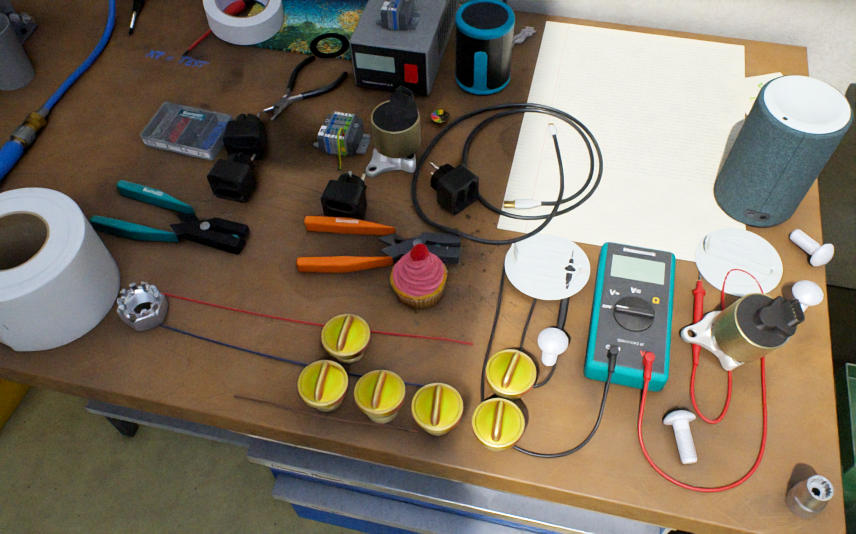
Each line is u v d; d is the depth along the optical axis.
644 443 0.750
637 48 1.104
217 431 1.523
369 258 0.868
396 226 0.919
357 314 0.846
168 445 1.702
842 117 0.784
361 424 0.768
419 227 0.917
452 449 0.750
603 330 0.784
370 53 1.005
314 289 0.867
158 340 0.831
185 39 1.140
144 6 1.190
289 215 0.932
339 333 0.773
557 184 0.952
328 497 1.027
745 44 1.106
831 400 0.773
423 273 0.809
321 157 0.989
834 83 1.165
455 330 0.831
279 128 1.023
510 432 0.718
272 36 1.133
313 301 0.857
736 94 1.041
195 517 1.605
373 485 0.886
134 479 1.657
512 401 0.779
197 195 0.955
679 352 0.809
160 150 1.003
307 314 0.847
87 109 1.053
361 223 0.898
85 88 1.079
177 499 1.629
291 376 0.802
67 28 1.161
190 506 1.619
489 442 0.714
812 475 0.727
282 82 1.078
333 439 0.759
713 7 1.107
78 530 1.594
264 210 0.938
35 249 0.857
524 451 0.744
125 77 1.091
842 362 1.782
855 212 1.377
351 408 0.779
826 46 1.116
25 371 0.812
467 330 0.830
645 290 0.812
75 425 1.735
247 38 1.109
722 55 1.091
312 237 0.911
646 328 0.782
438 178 0.913
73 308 0.800
